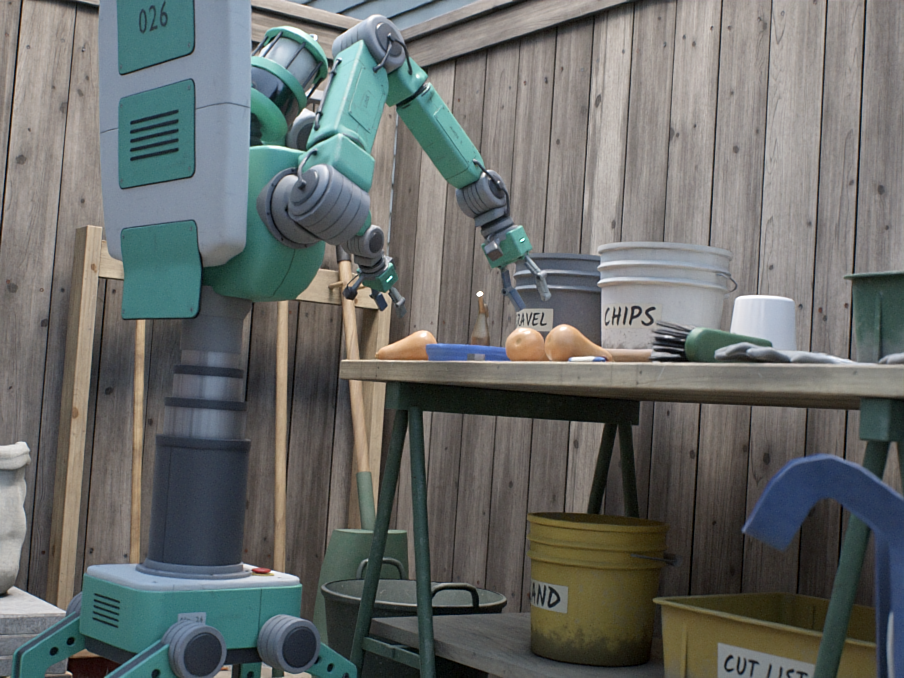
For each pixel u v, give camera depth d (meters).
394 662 2.819
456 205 3.542
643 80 2.967
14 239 3.210
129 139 2.288
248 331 3.564
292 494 3.634
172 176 2.180
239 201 2.095
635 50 2.997
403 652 2.422
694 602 2.055
